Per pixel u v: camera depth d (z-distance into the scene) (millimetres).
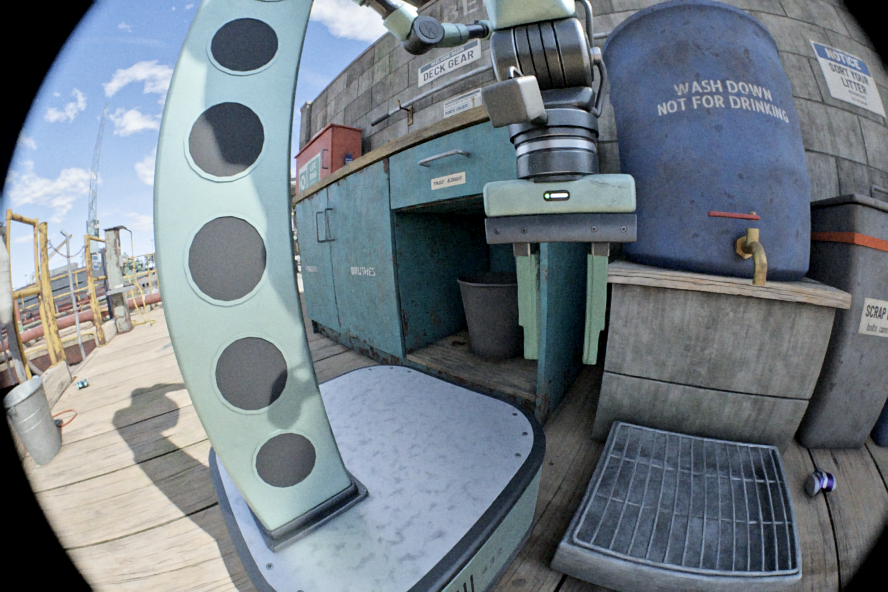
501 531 233
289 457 184
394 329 962
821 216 321
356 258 1036
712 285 387
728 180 332
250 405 160
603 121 920
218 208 133
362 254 1003
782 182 266
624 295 527
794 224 274
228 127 124
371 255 965
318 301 1377
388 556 171
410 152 752
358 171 934
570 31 124
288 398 188
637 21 345
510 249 1267
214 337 139
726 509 289
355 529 196
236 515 170
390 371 548
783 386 313
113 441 323
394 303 931
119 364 814
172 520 238
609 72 537
